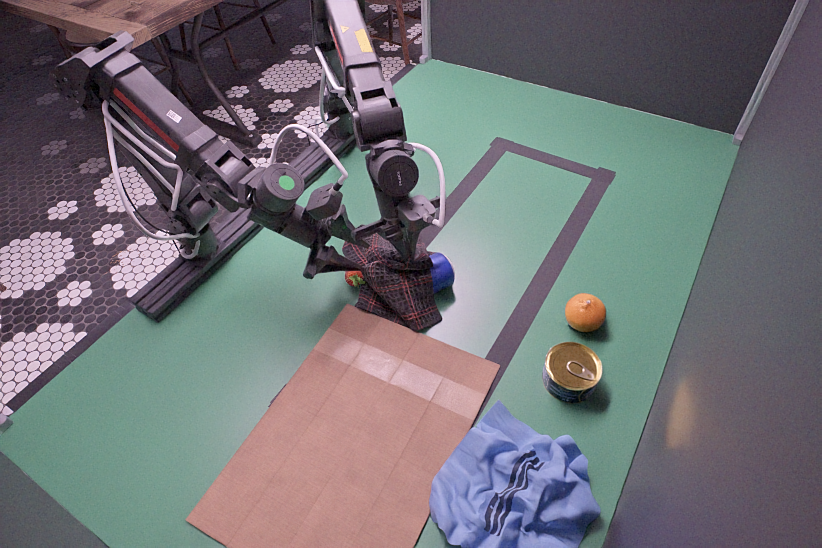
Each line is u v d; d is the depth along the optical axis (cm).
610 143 125.9
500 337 90.9
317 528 71.3
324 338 91.8
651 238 104.8
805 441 22.1
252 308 97.5
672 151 122.9
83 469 78.5
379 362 88.2
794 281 33.6
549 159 122.8
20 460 79.8
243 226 108.5
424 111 138.4
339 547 69.6
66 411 85.0
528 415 81.3
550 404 82.3
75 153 260.6
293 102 282.6
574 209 111.3
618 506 70.4
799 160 47.8
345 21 83.1
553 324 92.2
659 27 119.1
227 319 96.0
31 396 87.4
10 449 81.0
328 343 91.1
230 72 307.8
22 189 243.4
